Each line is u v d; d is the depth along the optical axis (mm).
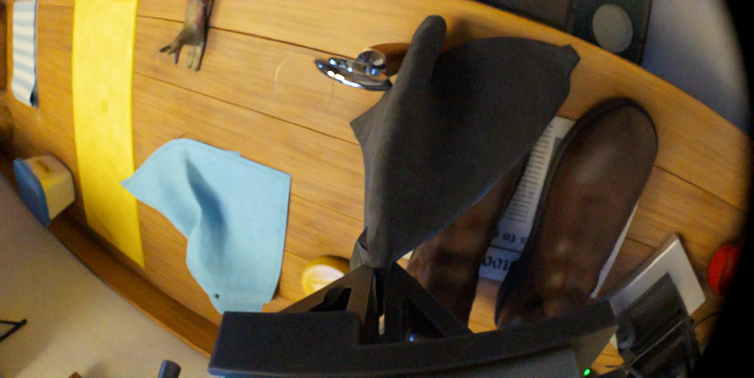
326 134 446
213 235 532
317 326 75
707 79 504
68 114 665
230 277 538
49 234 748
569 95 327
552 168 334
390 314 103
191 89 503
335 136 441
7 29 741
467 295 298
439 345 66
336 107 430
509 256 395
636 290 326
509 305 343
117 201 665
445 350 64
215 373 70
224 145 508
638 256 333
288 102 451
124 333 590
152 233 646
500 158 186
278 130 467
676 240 291
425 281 288
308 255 511
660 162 298
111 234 719
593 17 963
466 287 297
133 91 553
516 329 64
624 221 275
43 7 620
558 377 53
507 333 64
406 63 241
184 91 508
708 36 493
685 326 217
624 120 265
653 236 319
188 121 522
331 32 404
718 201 265
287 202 493
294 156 470
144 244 671
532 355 59
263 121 472
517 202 375
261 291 539
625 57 955
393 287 112
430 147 198
